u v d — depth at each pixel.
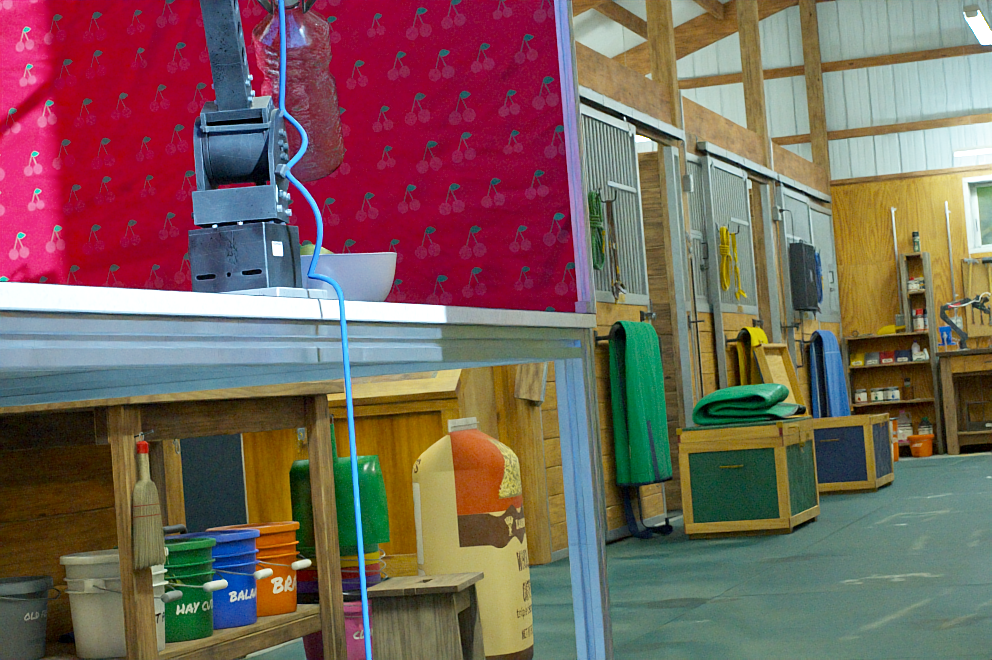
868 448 13.445
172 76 3.269
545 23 3.075
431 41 3.132
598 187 11.084
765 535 10.474
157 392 3.213
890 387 18.698
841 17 19.299
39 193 3.343
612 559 9.722
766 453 10.480
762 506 10.482
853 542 9.595
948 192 18.805
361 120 3.167
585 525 2.992
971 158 18.922
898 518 10.923
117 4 3.302
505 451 6.086
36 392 3.292
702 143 13.722
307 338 2.110
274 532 5.661
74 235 3.322
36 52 3.348
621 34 19.127
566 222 3.061
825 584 7.755
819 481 13.547
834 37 19.317
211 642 5.177
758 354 13.672
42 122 3.343
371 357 2.242
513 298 3.086
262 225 2.061
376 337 2.275
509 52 3.092
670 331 13.230
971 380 18.722
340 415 9.246
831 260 19.024
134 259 3.287
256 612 5.504
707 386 13.488
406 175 3.142
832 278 18.962
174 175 3.266
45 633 5.050
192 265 2.085
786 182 16.550
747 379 13.946
